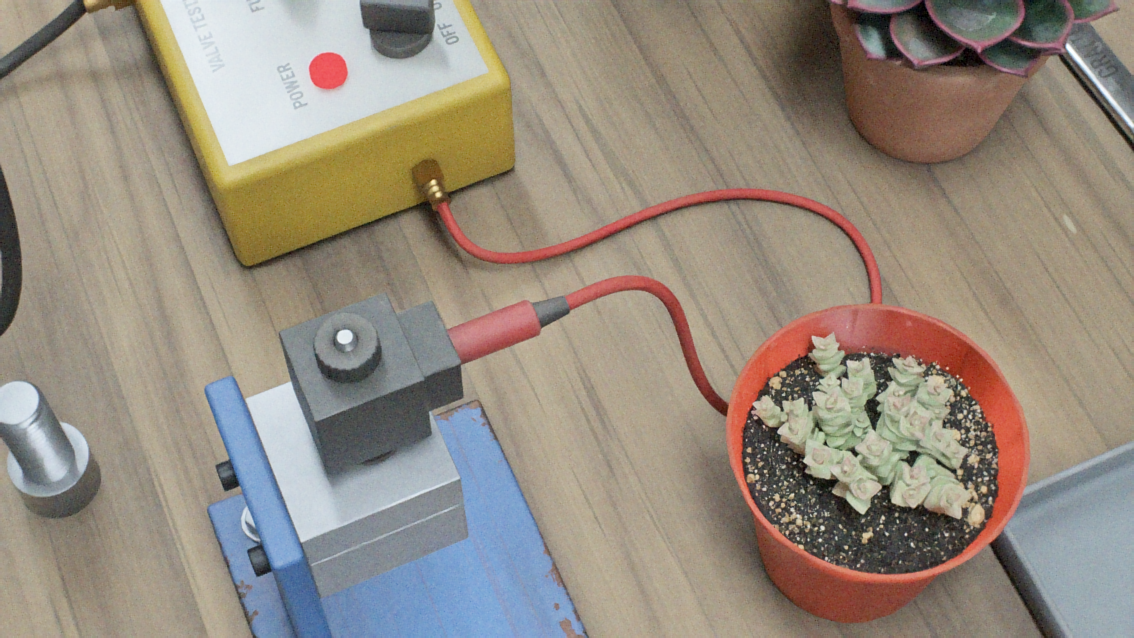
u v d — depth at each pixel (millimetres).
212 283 739
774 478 613
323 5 724
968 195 755
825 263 740
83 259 746
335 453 514
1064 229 746
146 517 690
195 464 700
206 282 740
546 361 720
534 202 756
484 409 710
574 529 685
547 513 689
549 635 657
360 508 533
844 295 732
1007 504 600
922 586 641
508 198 757
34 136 776
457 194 758
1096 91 771
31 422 639
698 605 670
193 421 709
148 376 719
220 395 546
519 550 673
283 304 734
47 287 739
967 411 630
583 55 792
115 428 708
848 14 705
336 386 500
